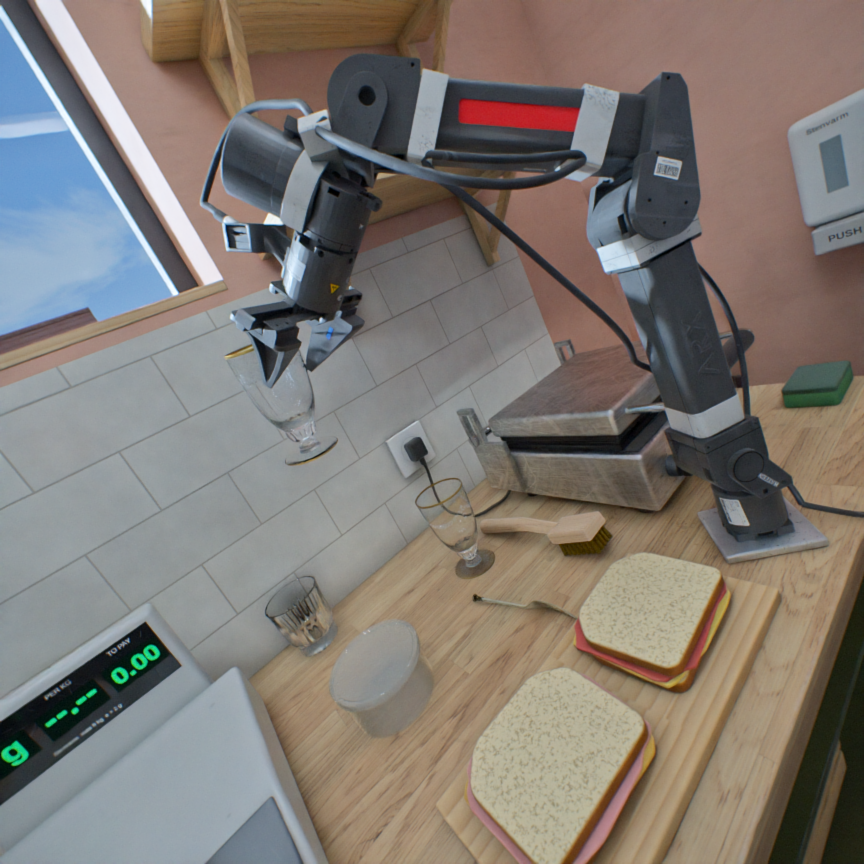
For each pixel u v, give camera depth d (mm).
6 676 509
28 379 525
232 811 365
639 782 304
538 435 655
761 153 859
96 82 617
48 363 542
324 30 707
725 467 418
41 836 442
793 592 397
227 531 644
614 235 379
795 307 945
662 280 372
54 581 534
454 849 334
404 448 798
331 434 738
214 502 635
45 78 668
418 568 725
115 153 715
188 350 621
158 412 599
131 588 578
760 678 346
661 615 383
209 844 347
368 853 360
